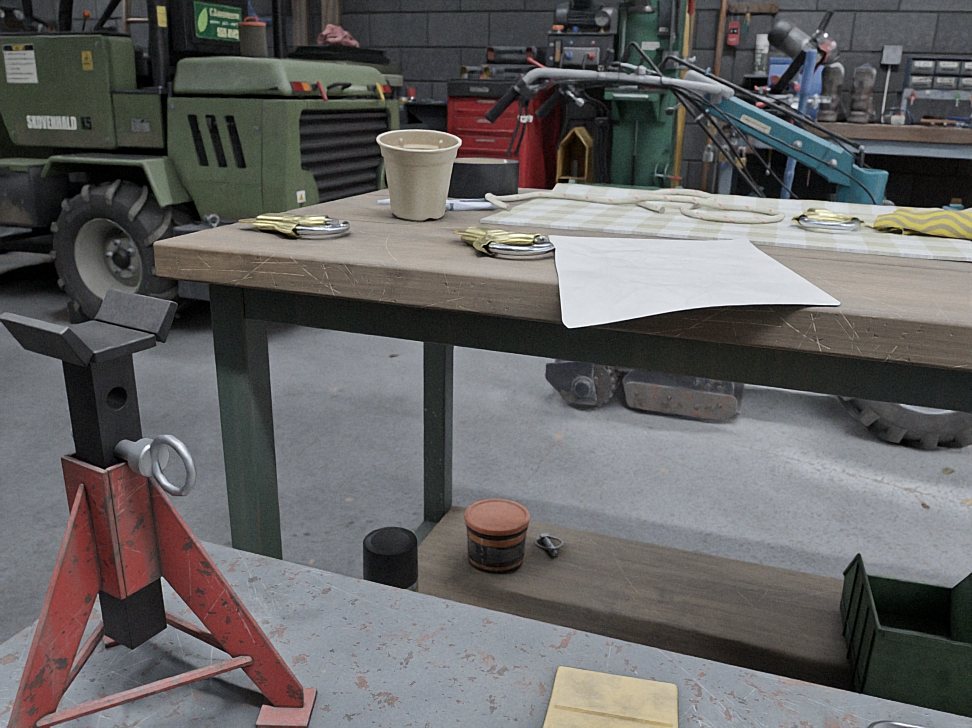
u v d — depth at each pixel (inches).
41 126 128.95
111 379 18.78
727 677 24.03
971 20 154.60
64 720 19.35
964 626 40.93
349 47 164.98
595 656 24.85
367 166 139.79
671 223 35.91
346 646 25.02
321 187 126.45
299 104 116.26
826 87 141.06
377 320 28.89
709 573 48.99
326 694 22.98
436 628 25.99
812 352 23.00
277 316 30.30
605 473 82.99
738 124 97.49
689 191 44.37
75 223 121.23
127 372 19.14
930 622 44.08
